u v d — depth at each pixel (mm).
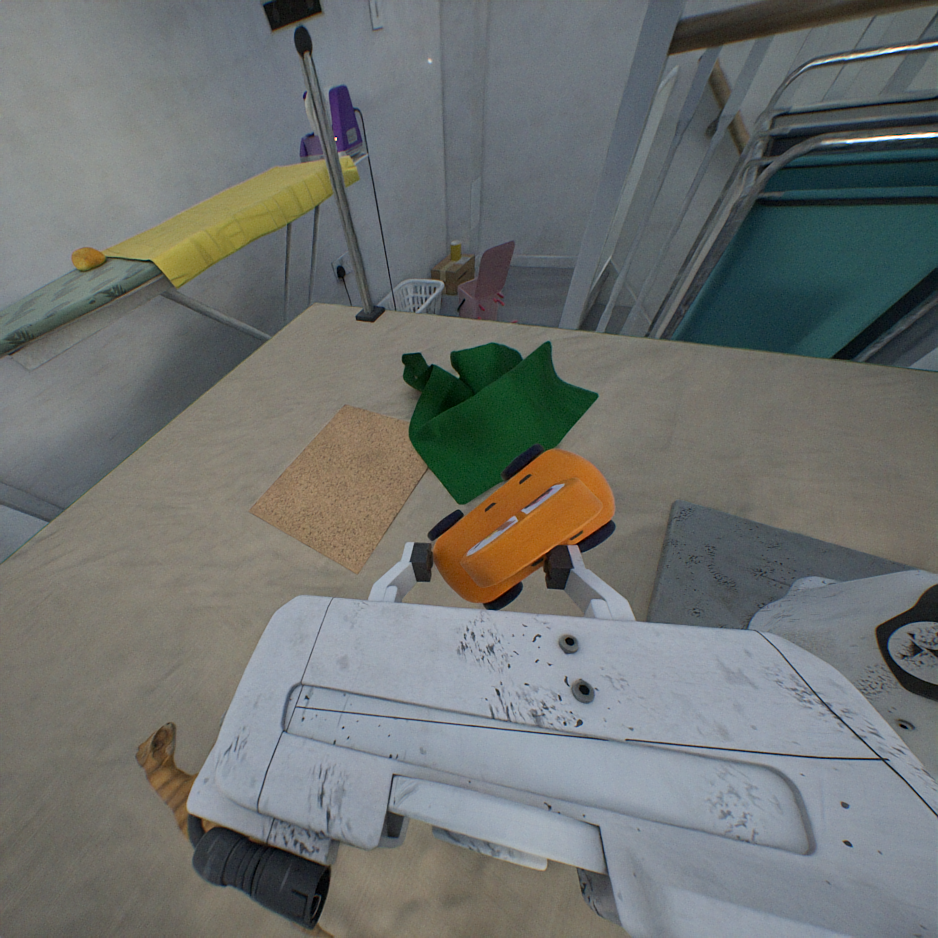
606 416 452
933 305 508
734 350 476
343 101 842
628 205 1691
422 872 240
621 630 99
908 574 209
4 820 311
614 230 1641
